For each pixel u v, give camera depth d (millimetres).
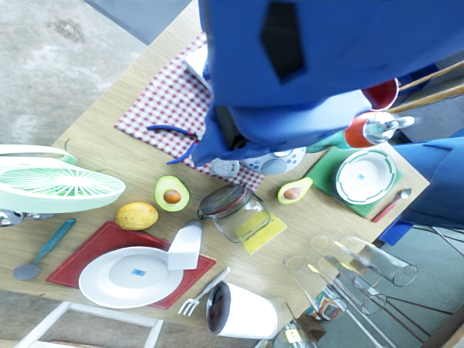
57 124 777
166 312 292
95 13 720
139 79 206
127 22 749
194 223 253
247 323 240
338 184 287
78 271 236
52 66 728
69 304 361
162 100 216
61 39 715
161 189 217
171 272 254
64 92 757
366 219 353
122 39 761
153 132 222
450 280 970
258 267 316
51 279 230
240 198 177
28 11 673
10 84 710
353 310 1201
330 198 318
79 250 230
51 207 128
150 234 252
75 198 137
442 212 516
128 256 241
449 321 642
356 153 280
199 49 200
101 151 214
